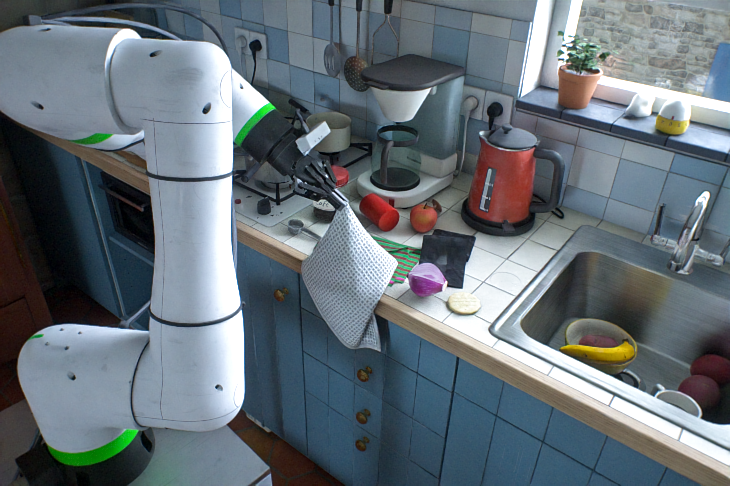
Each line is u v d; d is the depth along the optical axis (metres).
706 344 1.271
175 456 0.941
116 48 0.662
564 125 1.427
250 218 1.435
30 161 2.174
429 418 1.319
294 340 1.540
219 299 0.745
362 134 1.854
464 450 1.289
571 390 0.994
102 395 0.767
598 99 1.468
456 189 1.585
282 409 1.756
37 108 0.671
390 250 1.304
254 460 0.938
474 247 1.352
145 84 0.652
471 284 1.235
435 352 1.210
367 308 1.188
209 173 0.693
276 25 1.885
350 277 1.184
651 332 1.340
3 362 2.078
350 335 1.231
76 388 0.770
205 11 2.072
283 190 1.545
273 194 1.531
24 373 0.782
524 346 1.076
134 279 2.258
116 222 2.039
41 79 0.652
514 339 1.092
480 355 1.072
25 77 0.653
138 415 0.779
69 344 0.794
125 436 0.872
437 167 1.528
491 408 1.176
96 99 0.654
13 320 2.045
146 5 0.783
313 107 1.939
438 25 1.524
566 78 1.370
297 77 1.926
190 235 0.709
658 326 1.324
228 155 0.714
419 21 1.554
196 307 0.731
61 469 0.854
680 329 1.295
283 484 1.842
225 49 0.957
